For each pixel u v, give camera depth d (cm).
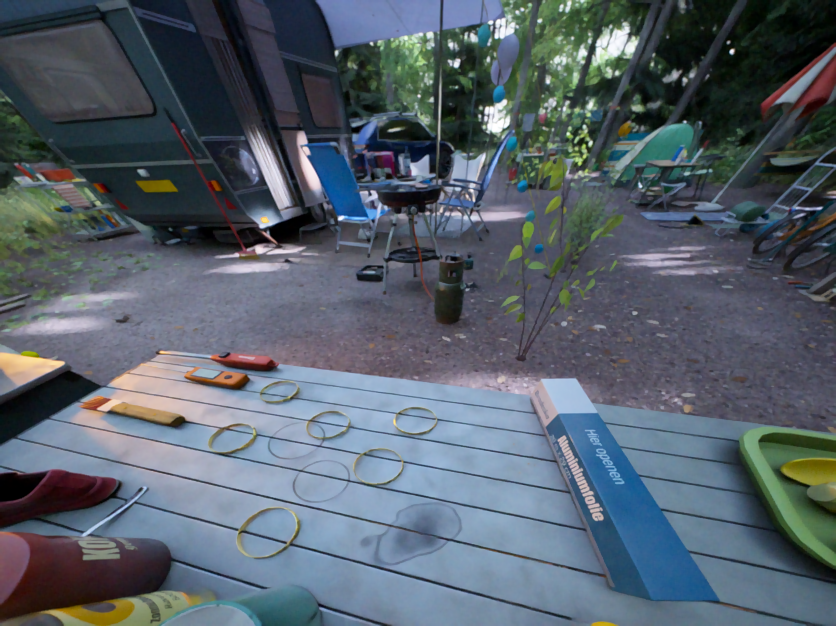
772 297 211.0
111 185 301.0
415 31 319.5
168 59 208.4
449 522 26.0
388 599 21.8
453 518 26.2
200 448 33.5
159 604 17.8
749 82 741.3
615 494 22.8
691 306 205.3
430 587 22.3
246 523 26.4
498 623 20.5
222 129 255.7
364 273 261.1
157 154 259.4
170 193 295.6
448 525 25.8
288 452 32.6
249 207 301.0
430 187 182.7
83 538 20.1
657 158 586.1
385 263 219.9
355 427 35.1
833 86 300.2
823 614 20.2
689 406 132.8
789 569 22.2
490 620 20.6
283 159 325.4
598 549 23.1
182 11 208.7
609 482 23.6
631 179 613.5
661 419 34.1
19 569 15.4
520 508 26.7
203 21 227.5
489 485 28.6
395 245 353.5
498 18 305.7
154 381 43.7
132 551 21.8
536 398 35.4
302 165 346.4
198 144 243.9
